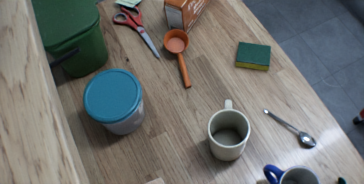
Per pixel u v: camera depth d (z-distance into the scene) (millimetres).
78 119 753
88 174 689
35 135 199
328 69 1798
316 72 1795
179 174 675
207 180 665
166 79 783
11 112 208
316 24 1954
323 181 640
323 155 666
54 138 197
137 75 795
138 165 691
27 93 214
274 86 752
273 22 1982
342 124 1638
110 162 699
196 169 678
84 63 763
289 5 2040
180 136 714
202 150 696
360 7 1889
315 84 1761
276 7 2038
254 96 745
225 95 752
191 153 695
